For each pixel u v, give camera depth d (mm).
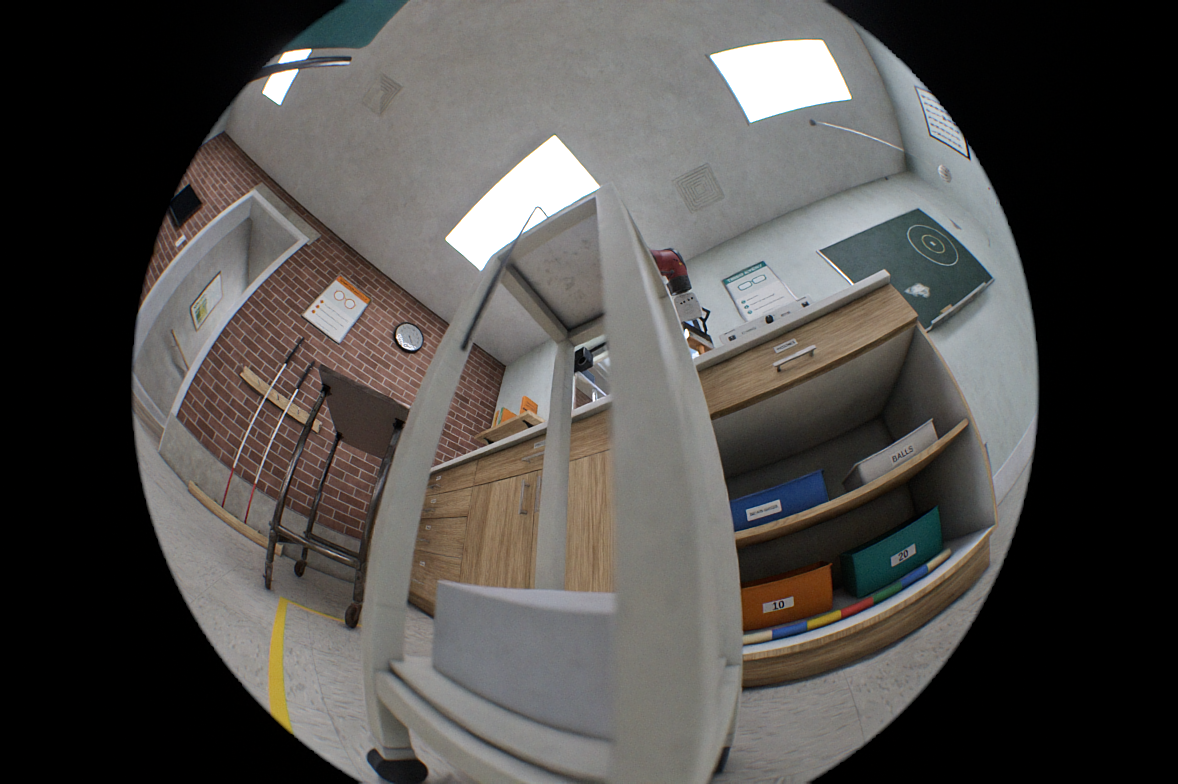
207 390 523
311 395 1287
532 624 144
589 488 811
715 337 1525
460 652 147
